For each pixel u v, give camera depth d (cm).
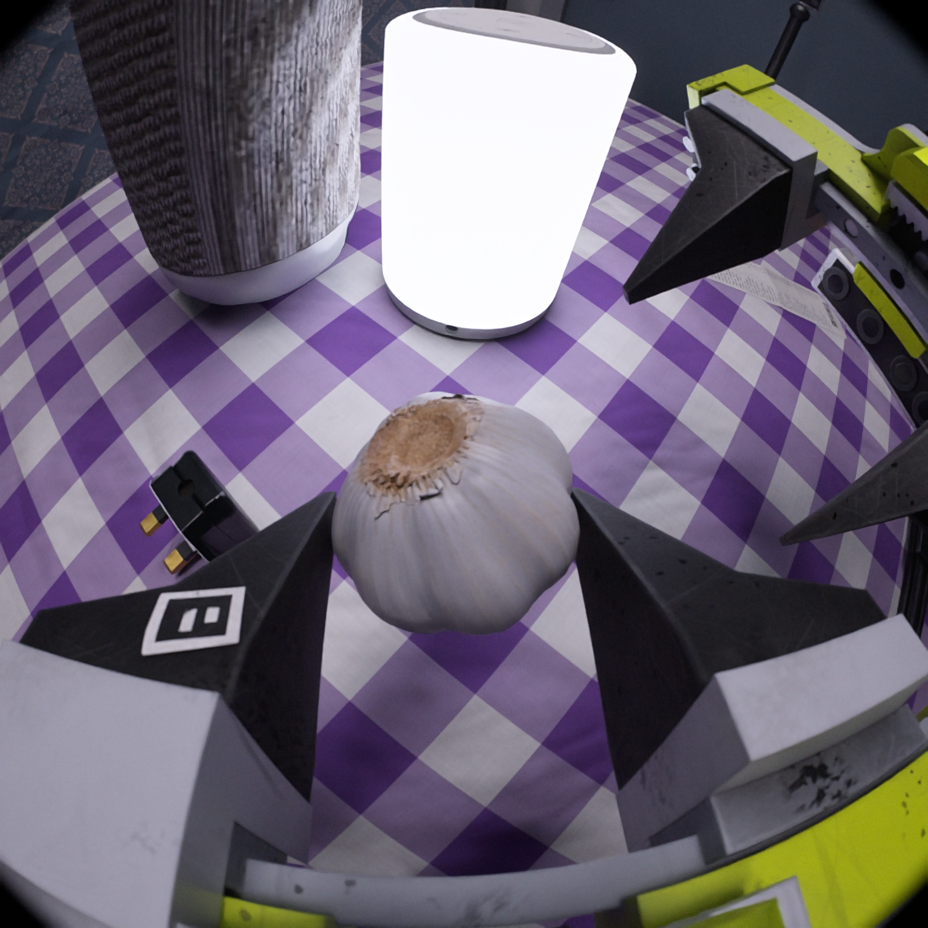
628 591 6.5
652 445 25.0
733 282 33.3
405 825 15.6
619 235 33.4
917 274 6.9
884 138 36.1
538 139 14.5
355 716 17.6
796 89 42.0
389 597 7.7
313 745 6.5
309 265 23.2
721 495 24.2
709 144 9.1
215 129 13.1
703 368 28.1
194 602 5.2
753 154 8.4
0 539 17.4
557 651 19.7
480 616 7.4
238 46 10.3
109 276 26.4
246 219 18.0
